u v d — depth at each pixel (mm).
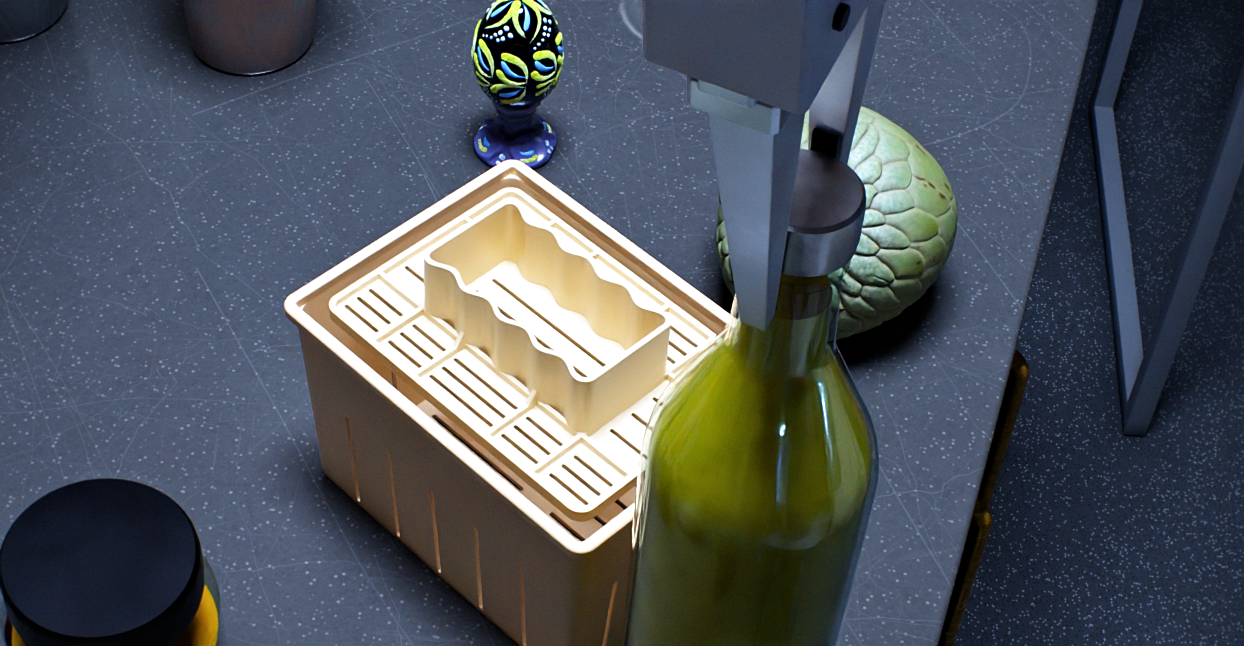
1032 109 1035
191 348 901
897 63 1053
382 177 978
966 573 1013
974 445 886
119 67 1023
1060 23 1084
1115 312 2174
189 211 957
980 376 912
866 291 873
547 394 753
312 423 876
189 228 950
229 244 944
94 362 892
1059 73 1056
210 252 940
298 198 966
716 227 966
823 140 556
